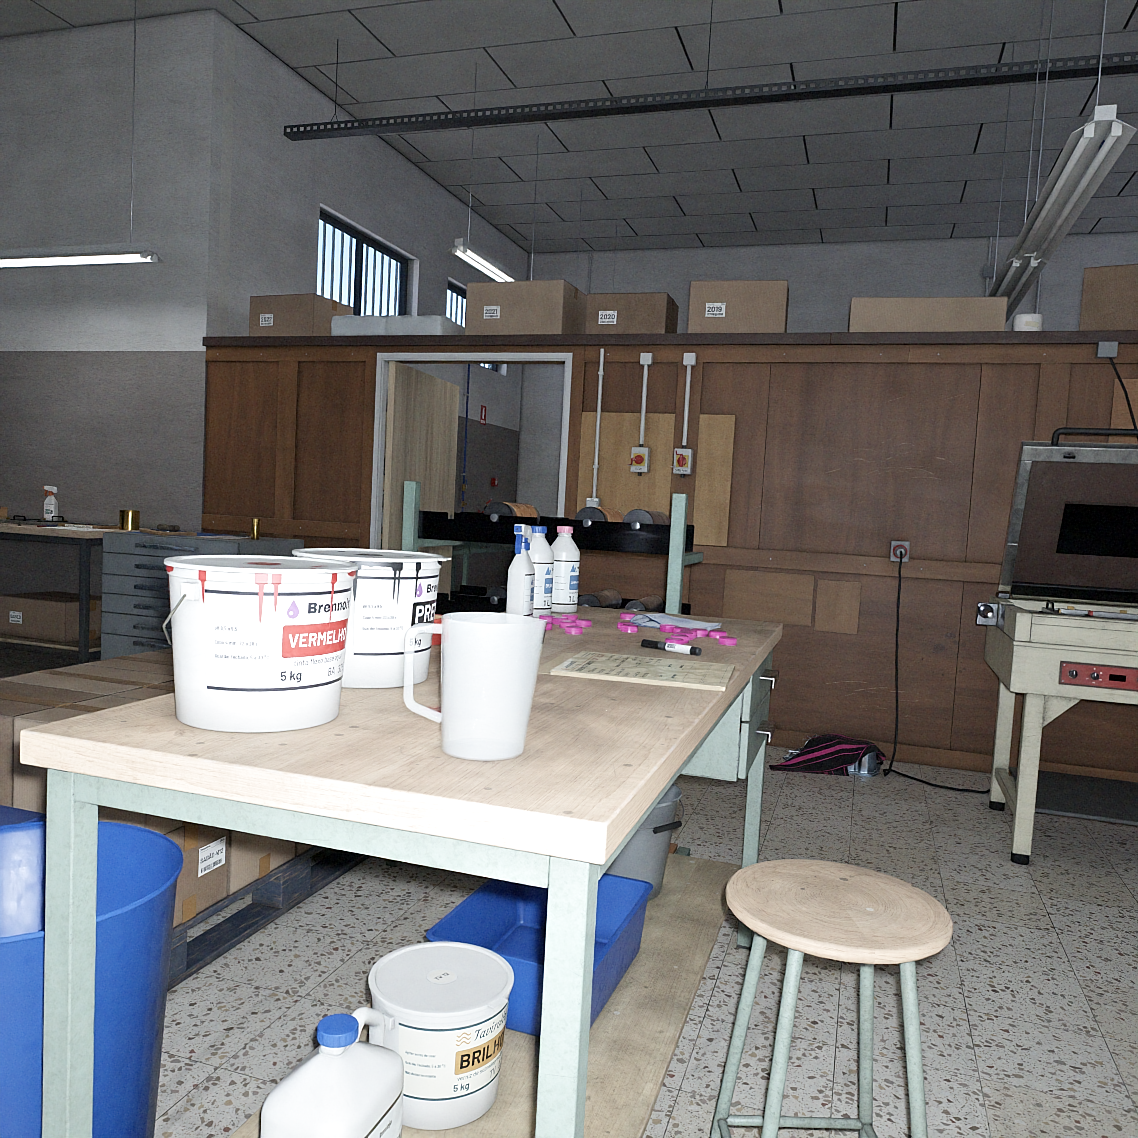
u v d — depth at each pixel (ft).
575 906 2.949
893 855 11.088
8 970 4.000
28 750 3.535
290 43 20.073
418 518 9.846
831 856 10.948
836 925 4.371
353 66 20.996
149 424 19.780
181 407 19.505
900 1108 6.304
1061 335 14.274
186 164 19.163
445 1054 4.702
